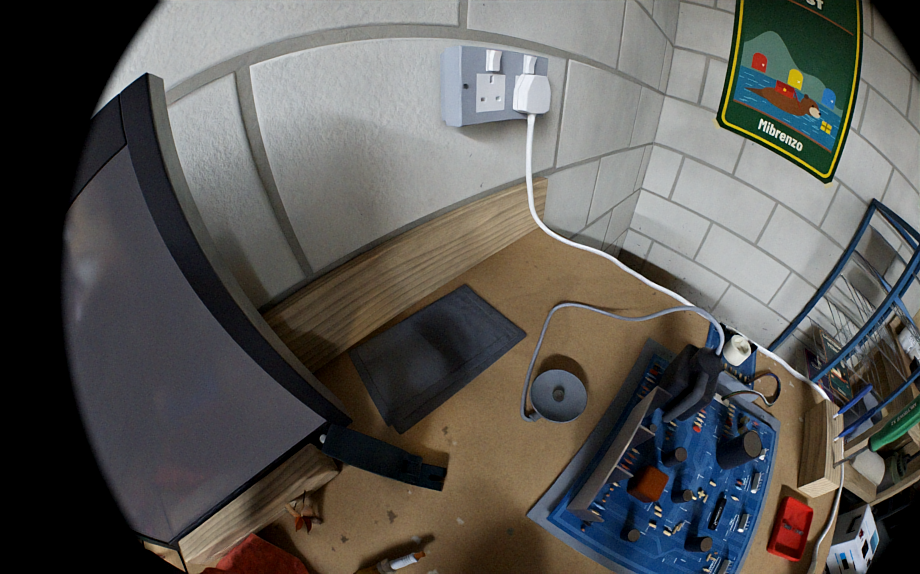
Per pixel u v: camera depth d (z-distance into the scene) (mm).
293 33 91
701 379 190
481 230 381
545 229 438
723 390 256
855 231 432
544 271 411
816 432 163
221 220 123
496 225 402
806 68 312
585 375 282
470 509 174
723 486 165
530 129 294
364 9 118
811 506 106
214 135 88
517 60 231
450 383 264
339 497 159
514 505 180
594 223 813
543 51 293
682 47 616
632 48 450
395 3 132
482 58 201
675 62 675
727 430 211
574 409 240
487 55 201
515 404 254
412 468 145
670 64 697
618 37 389
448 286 375
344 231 235
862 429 346
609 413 244
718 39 499
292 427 152
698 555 117
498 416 244
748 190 754
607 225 940
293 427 153
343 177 206
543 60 256
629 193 983
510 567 136
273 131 130
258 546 79
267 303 191
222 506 82
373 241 271
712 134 750
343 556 117
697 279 1111
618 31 376
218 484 84
